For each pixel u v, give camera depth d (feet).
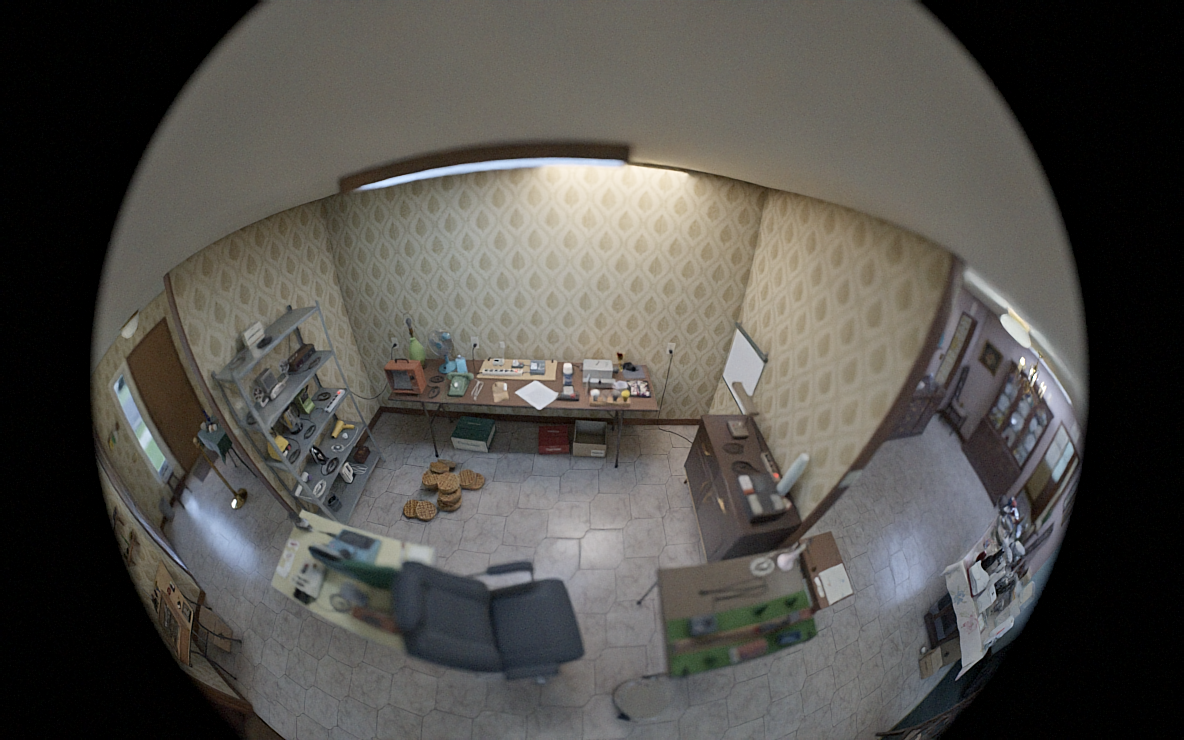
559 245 7.254
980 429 7.236
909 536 5.997
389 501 7.511
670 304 8.191
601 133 2.374
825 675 3.514
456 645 2.871
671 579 4.464
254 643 2.315
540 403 7.663
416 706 3.239
